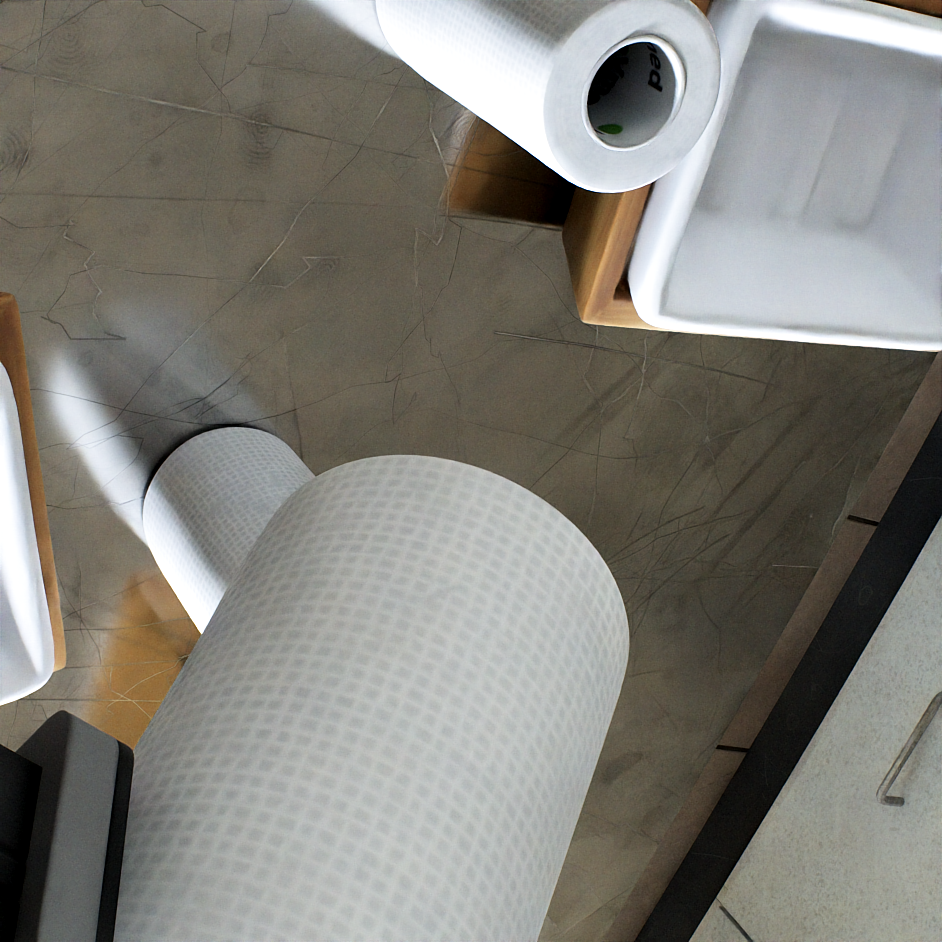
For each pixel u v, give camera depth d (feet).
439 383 1.599
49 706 1.579
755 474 1.829
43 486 1.328
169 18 1.326
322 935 0.506
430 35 1.323
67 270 1.389
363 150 1.453
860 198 1.601
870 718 6.229
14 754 0.518
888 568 6.540
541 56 1.201
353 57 1.409
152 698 1.625
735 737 6.842
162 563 1.489
